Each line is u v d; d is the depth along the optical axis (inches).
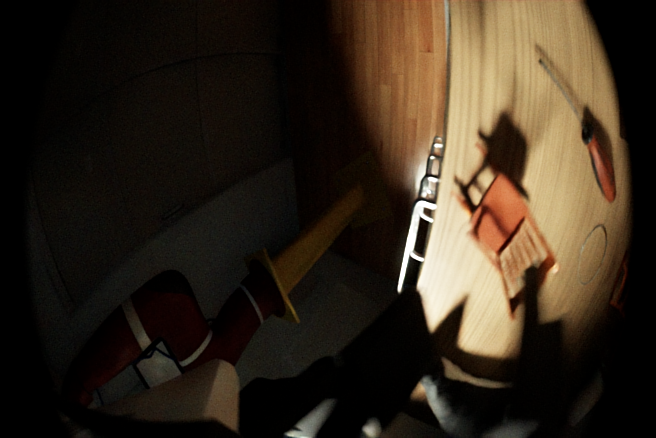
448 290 6.86
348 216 38.93
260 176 50.72
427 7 22.26
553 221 2.80
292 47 44.57
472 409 5.25
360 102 40.08
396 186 42.20
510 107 3.20
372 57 34.00
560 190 2.35
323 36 38.22
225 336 17.42
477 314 6.10
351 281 52.97
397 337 2.06
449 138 5.08
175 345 11.47
